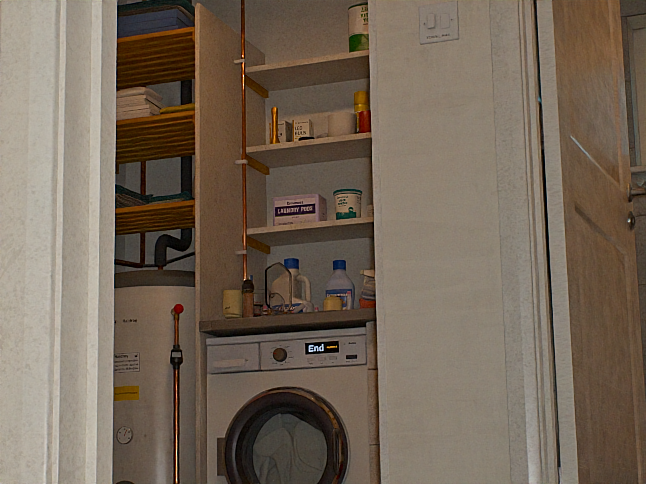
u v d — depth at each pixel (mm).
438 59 2967
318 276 5480
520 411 2755
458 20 2962
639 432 3498
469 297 2850
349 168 5516
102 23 1425
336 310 4758
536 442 2737
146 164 5842
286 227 5280
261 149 5375
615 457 3196
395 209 2940
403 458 2838
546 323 2814
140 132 5334
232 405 4877
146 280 5110
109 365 1376
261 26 5768
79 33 1403
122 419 5034
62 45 1376
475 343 2828
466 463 2791
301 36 5695
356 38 5397
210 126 5166
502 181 2853
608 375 3210
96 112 1406
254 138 5554
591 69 3371
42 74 1363
